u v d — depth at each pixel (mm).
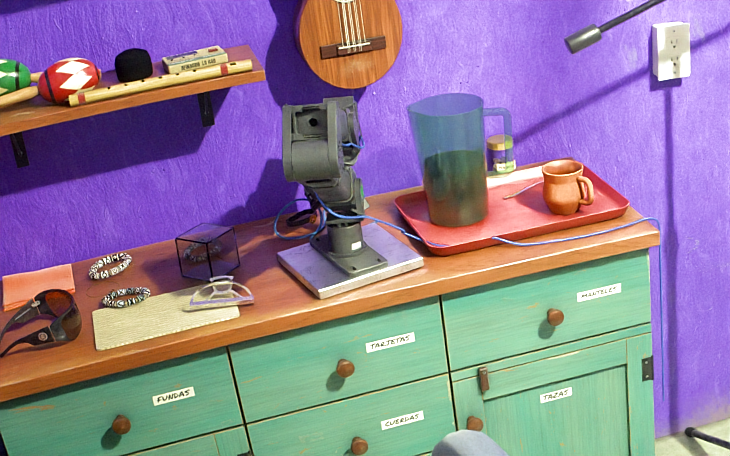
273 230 2332
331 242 2143
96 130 2168
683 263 2907
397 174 2486
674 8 2577
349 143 2053
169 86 2016
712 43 2658
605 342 2373
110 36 2098
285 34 2246
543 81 2529
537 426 2407
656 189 2777
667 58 2584
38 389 1891
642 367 2440
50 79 1931
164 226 2317
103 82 2068
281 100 2304
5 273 2211
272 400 2118
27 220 2185
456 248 2199
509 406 2356
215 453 2116
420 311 2165
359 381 2177
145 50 2065
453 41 2402
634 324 2383
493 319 2239
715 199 2859
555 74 2533
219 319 2017
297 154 1840
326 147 1847
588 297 2307
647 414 2504
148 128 2212
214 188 2327
